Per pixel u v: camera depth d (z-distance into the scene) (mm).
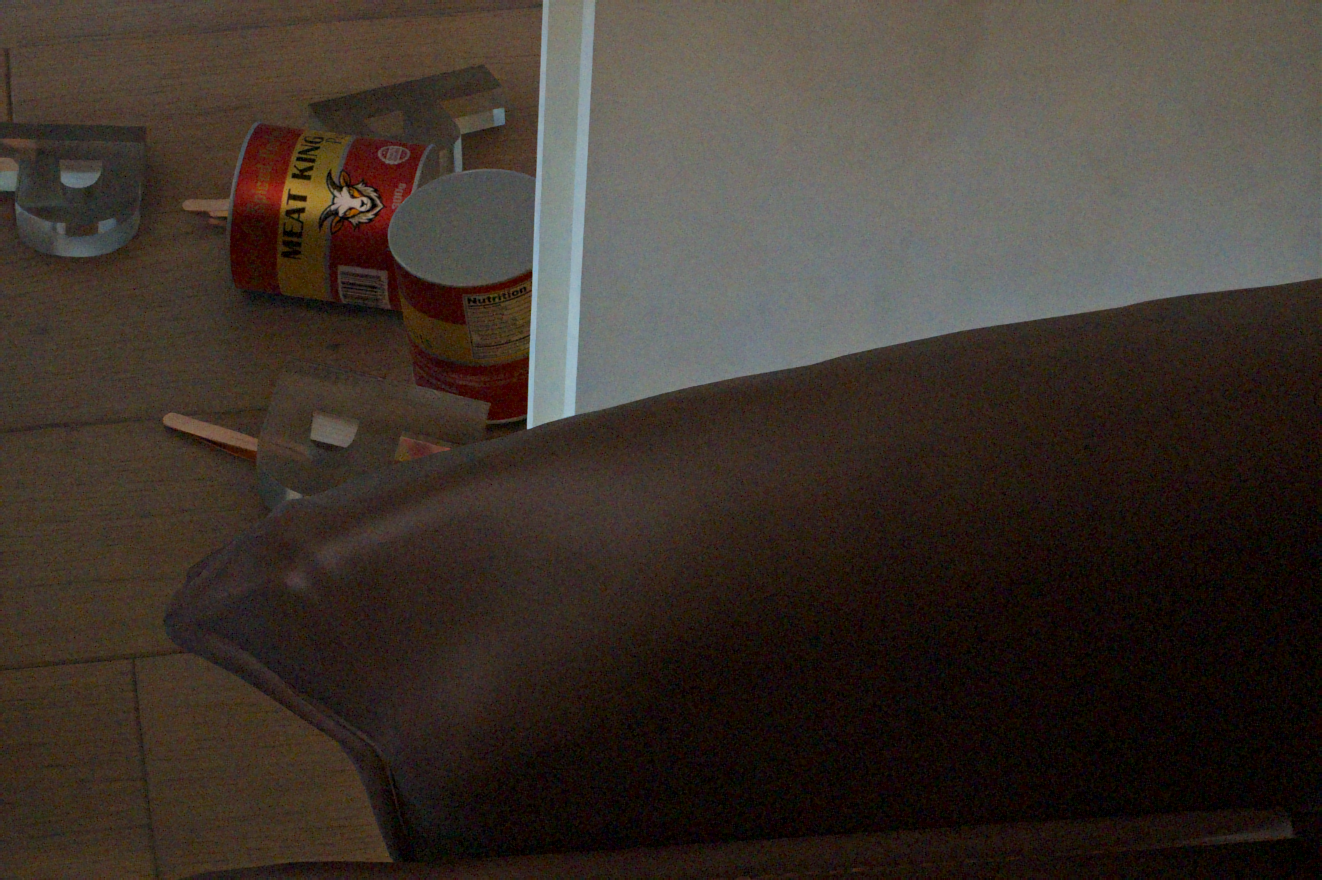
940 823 984
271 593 908
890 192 1258
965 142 1247
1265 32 1232
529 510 902
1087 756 984
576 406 1310
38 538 1667
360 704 914
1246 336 936
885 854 970
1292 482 935
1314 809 1043
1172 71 1238
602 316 1279
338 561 904
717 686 912
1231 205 1291
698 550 897
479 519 901
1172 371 925
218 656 924
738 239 1263
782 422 905
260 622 912
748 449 903
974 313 1309
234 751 1569
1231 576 947
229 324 1796
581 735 909
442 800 913
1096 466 915
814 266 1279
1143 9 1215
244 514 1689
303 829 1536
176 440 1727
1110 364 921
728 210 1252
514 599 902
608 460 904
